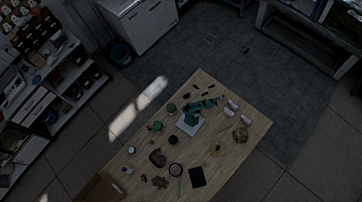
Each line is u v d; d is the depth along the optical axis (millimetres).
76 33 2508
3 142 1912
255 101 2340
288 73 2417
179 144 1419
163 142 1442
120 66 2856
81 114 2638
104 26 2601
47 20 1874
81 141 2472
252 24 2821
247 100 2362
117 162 1428
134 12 2236
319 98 2213
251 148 1327
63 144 2493
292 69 2430
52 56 1916
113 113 2567
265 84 2407
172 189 1296
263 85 2406
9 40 1822
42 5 1907
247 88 2424
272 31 2569
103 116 2572
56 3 2027
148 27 2578
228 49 2696
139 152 1437
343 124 2029
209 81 1585
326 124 2075
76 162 2362
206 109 1495
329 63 2339
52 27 1972
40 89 1909
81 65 2314
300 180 1889
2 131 1956
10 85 1789
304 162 1958
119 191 1257
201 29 2910
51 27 1961
